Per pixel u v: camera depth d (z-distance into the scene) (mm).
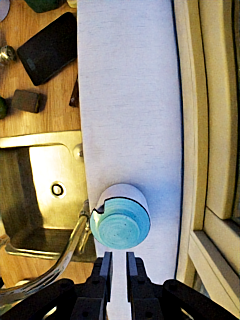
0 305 178
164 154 296
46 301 60
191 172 258
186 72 241
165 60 267
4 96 476
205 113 222
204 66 211
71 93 472
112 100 282
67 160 680
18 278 609
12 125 492
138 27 258
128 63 270
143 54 267
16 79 466
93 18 256
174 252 331
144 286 75
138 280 79
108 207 229
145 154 297
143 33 260
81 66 273
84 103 284
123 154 298
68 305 67
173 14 275
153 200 311
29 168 692
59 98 475
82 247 394
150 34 260
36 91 472
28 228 707
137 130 290
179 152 294
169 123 286
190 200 265
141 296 67
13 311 53
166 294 70
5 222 575
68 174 691
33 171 693
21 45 446
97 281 78
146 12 252
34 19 431
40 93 473
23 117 487
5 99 478
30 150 678
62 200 712
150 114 285
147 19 255
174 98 279
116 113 286
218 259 181
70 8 424
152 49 265
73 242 321
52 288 69
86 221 426
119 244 219
